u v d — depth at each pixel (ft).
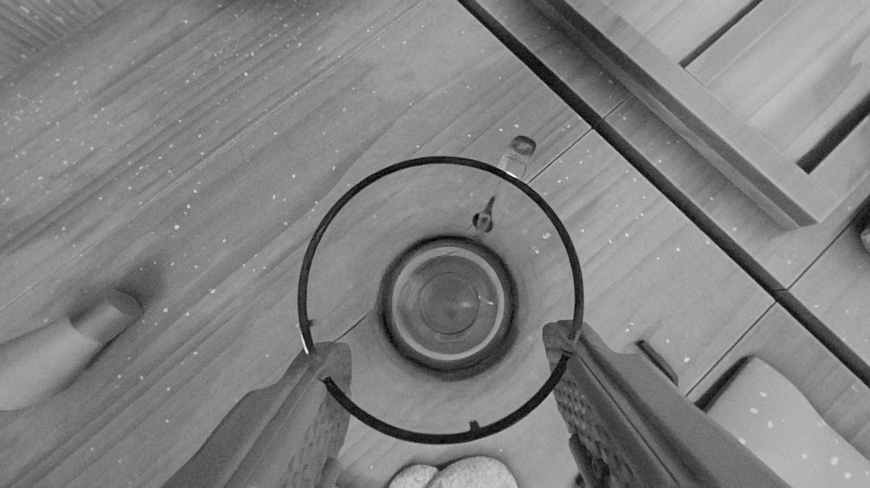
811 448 0.659
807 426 0.672
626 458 0.185
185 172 0.850
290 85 0.896
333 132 0.867
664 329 0.758
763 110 0.828
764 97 0.835
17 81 0.909
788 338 0.751
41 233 0.822
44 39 0.914
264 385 0.745
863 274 0.777
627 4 0.895
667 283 0.779
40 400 0.673
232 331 0.769
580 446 0.275
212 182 0.843
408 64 0.905
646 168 0.864
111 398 0.744
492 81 0.891
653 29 0.879
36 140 0.873
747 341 0.751
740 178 0.801
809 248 0.791
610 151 0.847
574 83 0.887
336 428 0.304
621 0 0.898
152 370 0.755
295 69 0.906
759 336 0.753
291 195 0.834
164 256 0.807
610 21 0.836
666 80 0.800
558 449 0.712
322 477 0.267
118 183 0.846
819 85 0.840
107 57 0.921
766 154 0.759
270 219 0.822
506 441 0.716
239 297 0.785
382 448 0.717
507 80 0.891
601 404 0.219
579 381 0.249
